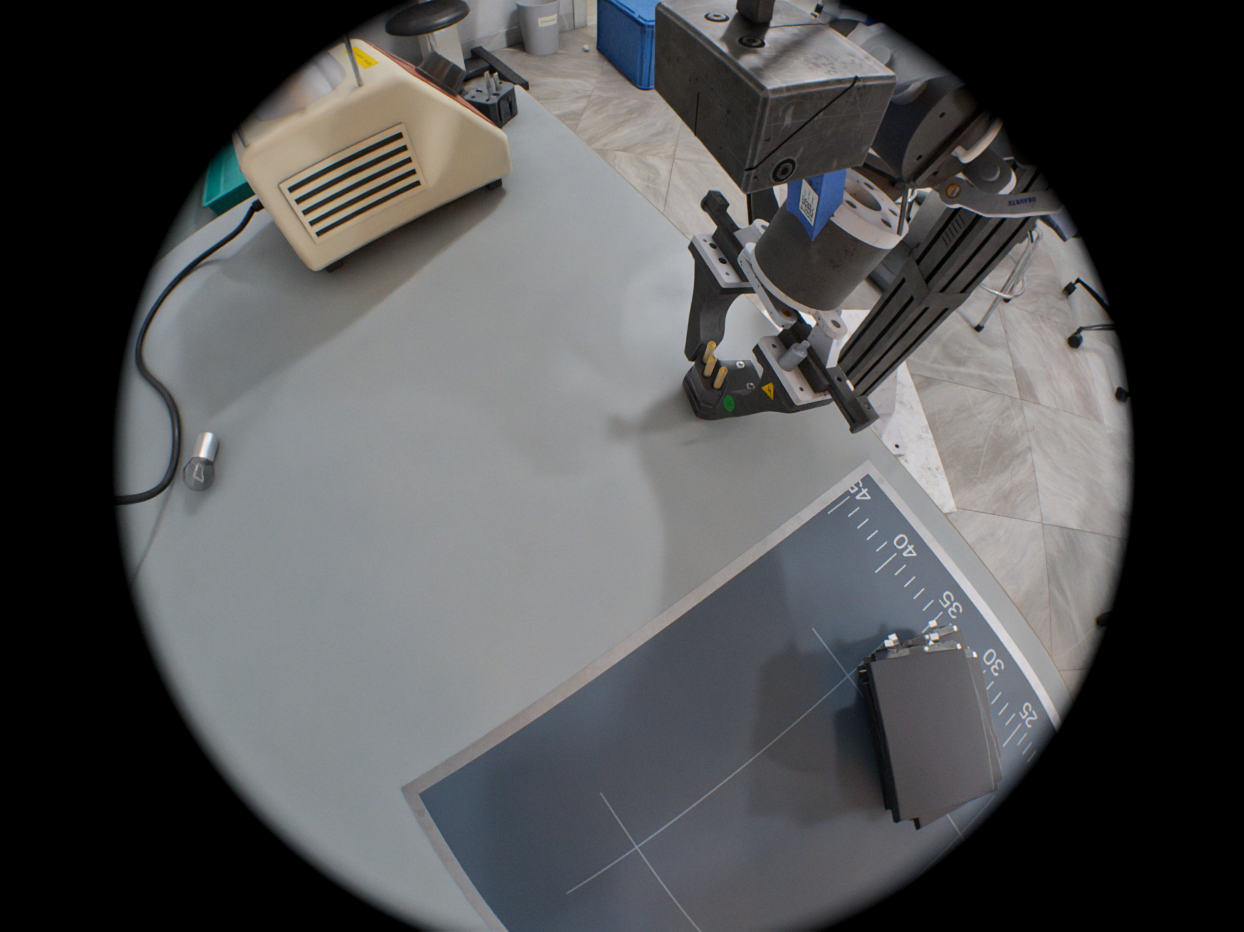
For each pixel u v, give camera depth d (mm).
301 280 367
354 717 245
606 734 248
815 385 228
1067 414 1386
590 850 224
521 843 224
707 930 207
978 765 205
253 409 318
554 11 1916
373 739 241
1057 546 1202
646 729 250
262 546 280
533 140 446
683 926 208
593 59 2106
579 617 272
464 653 262
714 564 287
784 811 234
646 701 256
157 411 315
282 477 298
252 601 266
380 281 367
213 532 281
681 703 256
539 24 1949
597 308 361
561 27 2213
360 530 287
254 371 330
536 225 395
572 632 269
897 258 1542
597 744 246
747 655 267
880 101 107
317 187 297
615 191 416
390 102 284
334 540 284
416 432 315
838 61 102
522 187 415
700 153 1799
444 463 307
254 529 284
